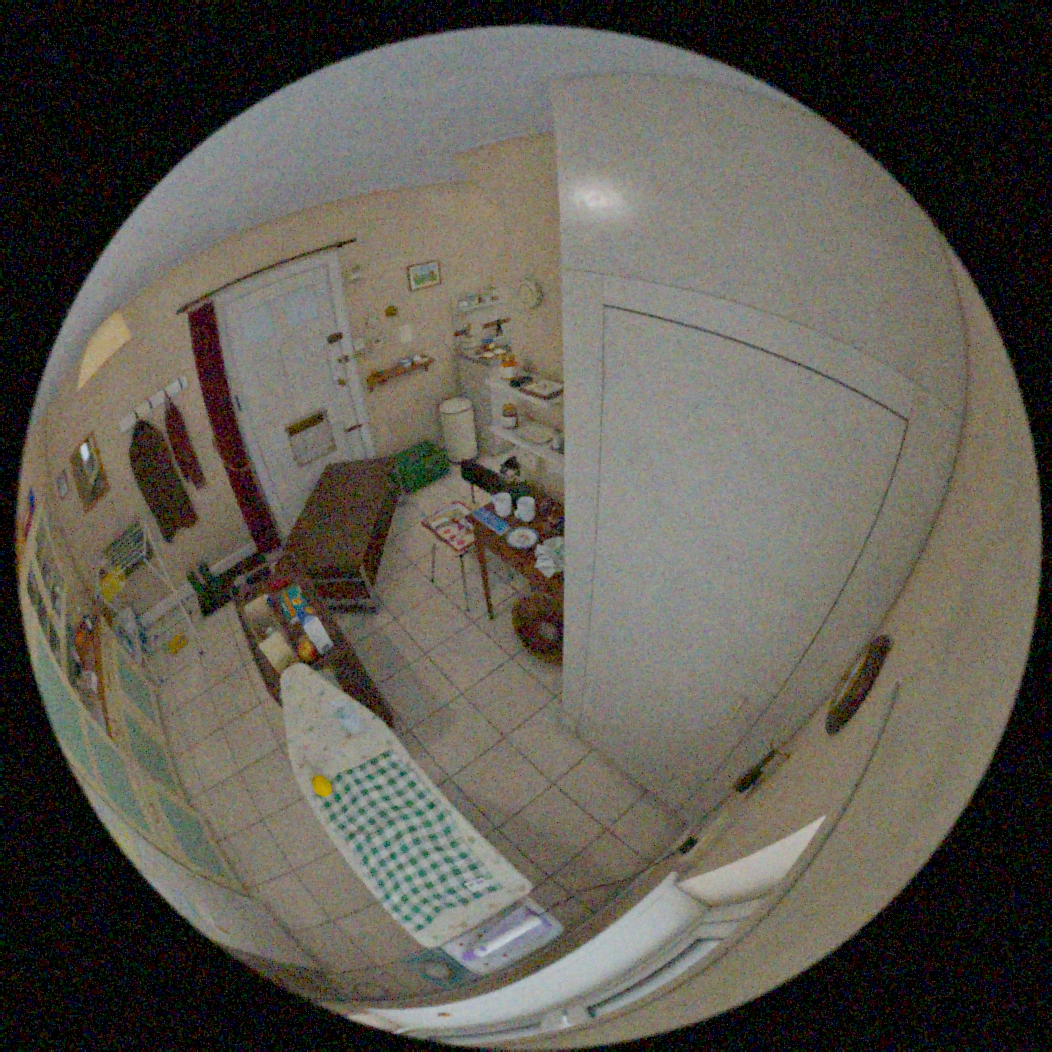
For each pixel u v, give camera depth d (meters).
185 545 2.766
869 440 0.560
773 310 0.592
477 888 0.880
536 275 1.642
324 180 1.435
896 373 0.456
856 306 0.459
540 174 1.297
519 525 2.162
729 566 0.946
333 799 1.066
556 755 2.053
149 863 0.330
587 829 1.739
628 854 1.615
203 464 2.642
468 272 3.416
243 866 1.367
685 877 0.715
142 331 1.700
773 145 0.341
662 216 0.634
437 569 3.082
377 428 3.637
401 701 2.311
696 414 0.832
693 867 0.748
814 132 0.189
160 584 2.675
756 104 0.238
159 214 0.344
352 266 2.697
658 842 1.643
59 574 1.184
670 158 0.527
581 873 1.562
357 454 3.623
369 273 2.847
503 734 2.156
